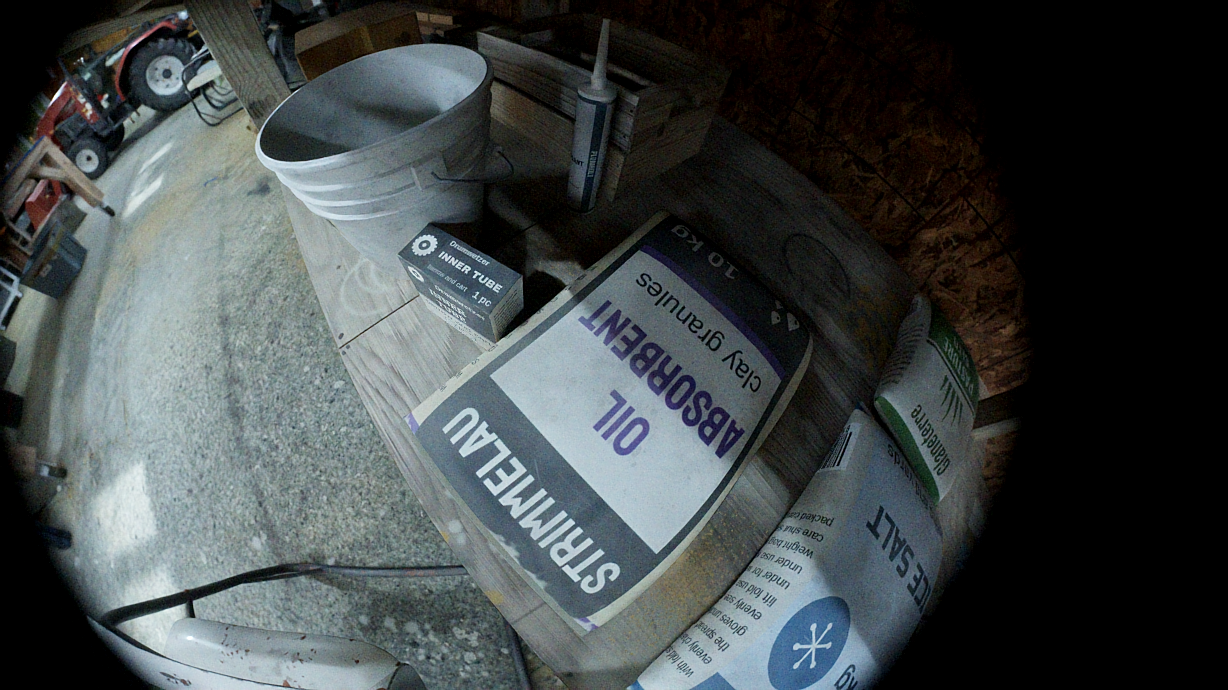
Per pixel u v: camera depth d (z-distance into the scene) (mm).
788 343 293
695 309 306
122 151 2429
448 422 290
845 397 343
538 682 481
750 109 603
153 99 2202
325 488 727
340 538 665
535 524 241
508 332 374
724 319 299
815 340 390
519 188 551
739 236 487
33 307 1211
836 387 352
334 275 484
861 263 453
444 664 510
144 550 558
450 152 289
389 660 290
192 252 1190
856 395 341
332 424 812
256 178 1406
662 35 657
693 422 255
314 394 854
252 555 618
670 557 216
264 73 375
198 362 911
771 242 480
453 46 333
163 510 644
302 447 779
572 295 333
